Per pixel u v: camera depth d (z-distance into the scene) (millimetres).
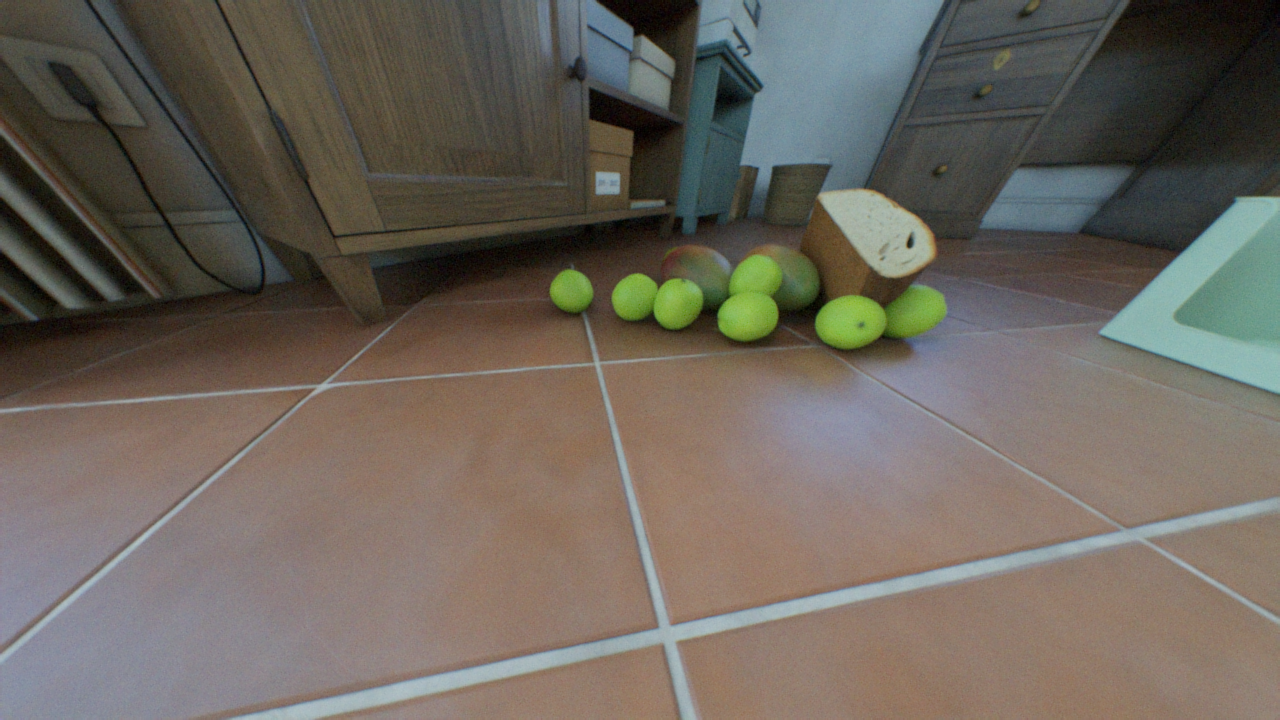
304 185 321
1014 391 289
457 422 249
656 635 131
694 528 171
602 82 612
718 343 377
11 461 213
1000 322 438
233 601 141
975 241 1126
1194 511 181
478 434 236
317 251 348
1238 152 902
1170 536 168
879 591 146
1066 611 138
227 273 560
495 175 496
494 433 237
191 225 511
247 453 219
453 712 111
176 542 164
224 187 533
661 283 617
